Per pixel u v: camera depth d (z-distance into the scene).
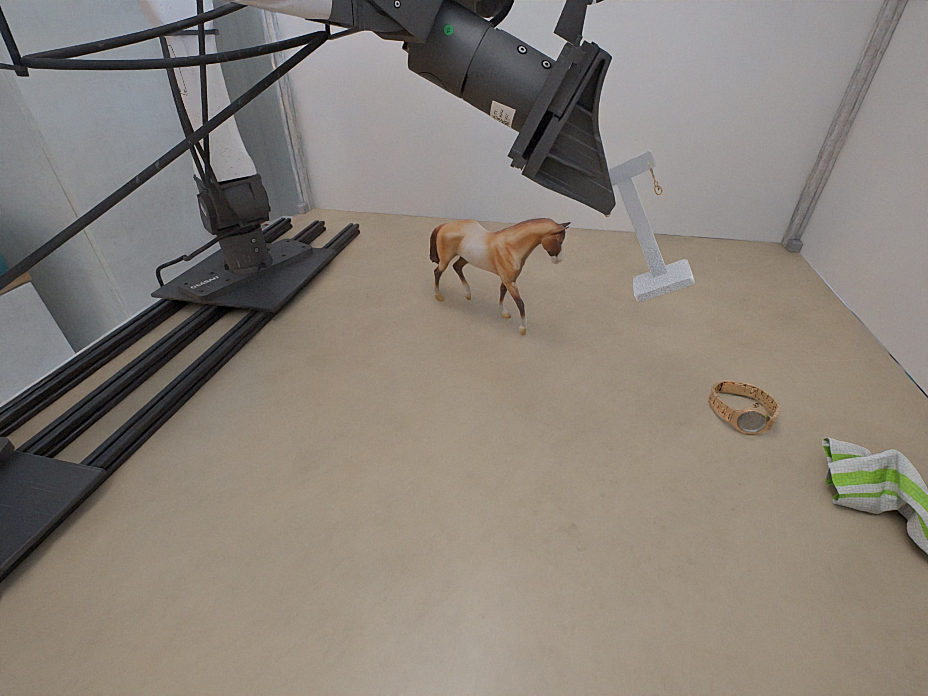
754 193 0.809
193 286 0.652
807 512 0.392
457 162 0.892
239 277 0.673
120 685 0.294
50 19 0.920
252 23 1.631
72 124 0.985
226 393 0.521
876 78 0.664
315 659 0.305
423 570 0.354
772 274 0.747
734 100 0.739
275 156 1.901
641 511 0.394
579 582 0.345
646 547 0.368
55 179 0.988
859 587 0.341
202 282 0.661
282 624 0.323
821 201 0.766
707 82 0.734
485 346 0.591
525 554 0.363
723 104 0.746
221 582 0.347
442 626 0.321
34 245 1.121
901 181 0.589
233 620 0.325
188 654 0.308
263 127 1.842
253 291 0.659
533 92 0.343
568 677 0.296
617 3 0.702
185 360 0.571
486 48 0.337
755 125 0.752
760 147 0.768
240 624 0.323
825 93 0.709
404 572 0.352
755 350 0.580
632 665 0.301
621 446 0.453
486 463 0.437
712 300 0.681
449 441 0.460
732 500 0.402
